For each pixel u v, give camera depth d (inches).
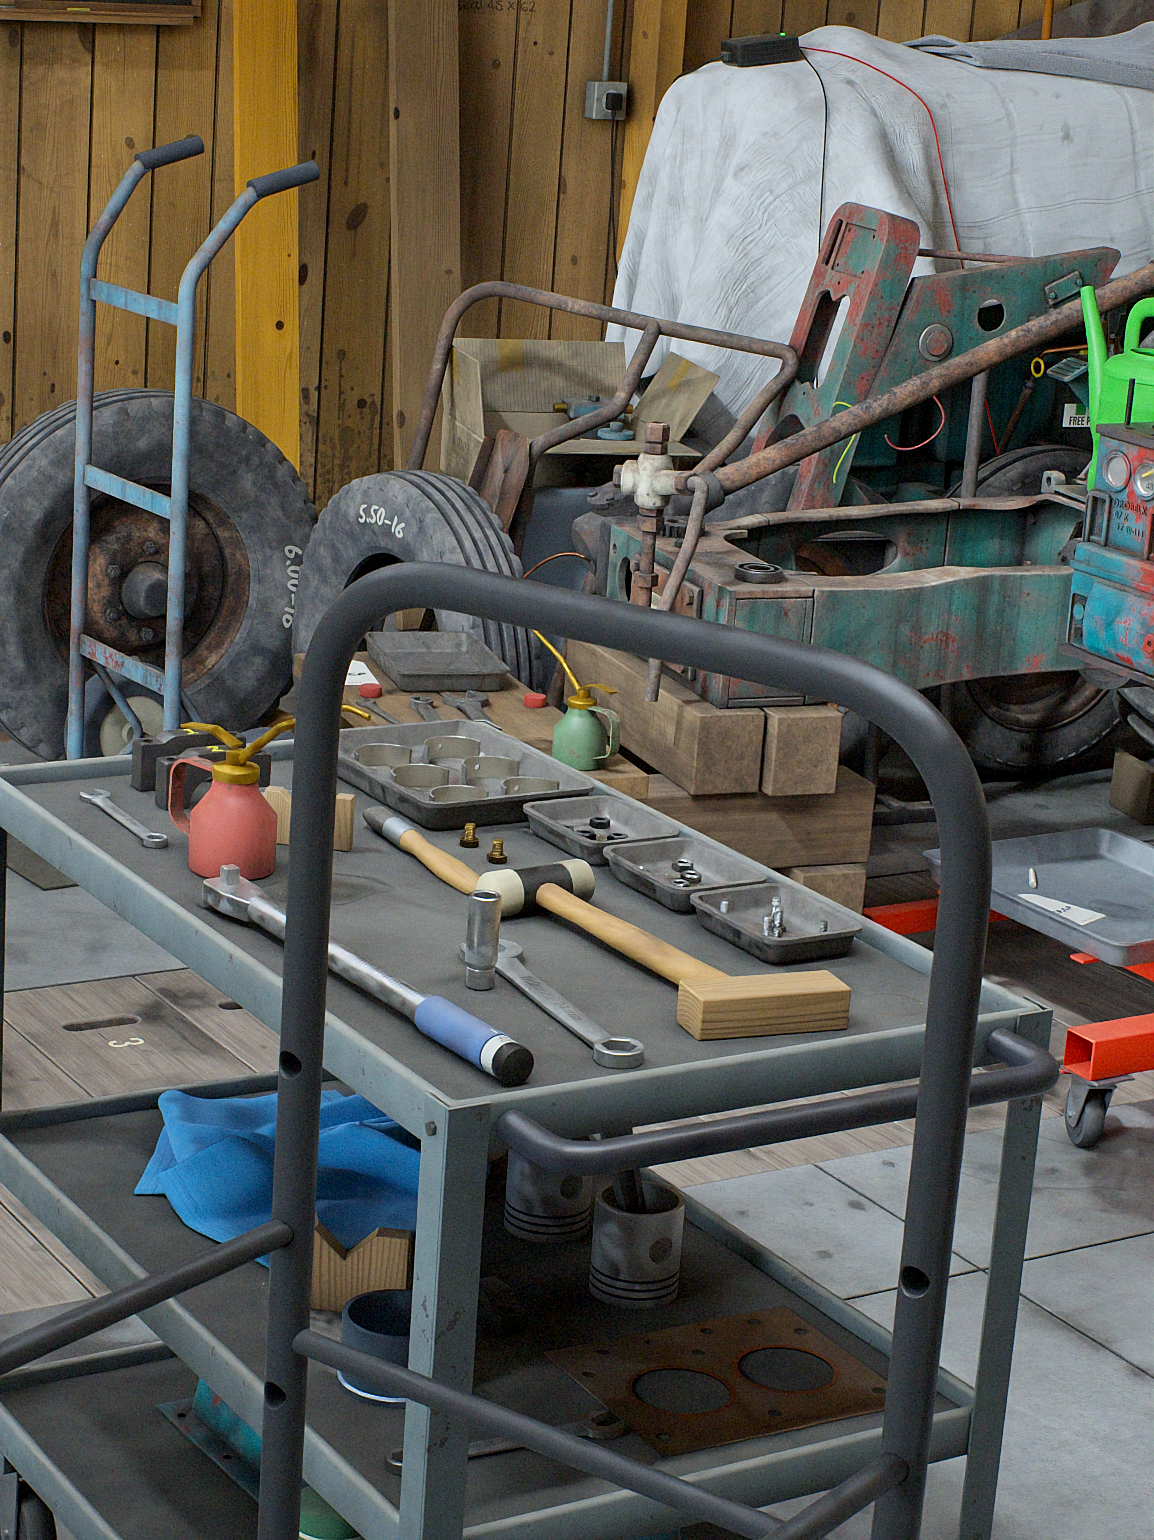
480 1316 110.17
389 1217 116.99
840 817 191.28
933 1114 72.54
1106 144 256.33
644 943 103.70
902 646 189.43
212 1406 123.53
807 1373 107.68
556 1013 98.97
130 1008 188.62
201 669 233.98
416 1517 93.64
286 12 267.50
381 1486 98.28
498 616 77.32
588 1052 96.66
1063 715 249.71
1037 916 189.93
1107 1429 145.39
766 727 187.35
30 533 221.90
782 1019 99.05
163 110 267.88
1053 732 249.31
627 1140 89.48
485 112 284.01
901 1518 75.26
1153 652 181.56
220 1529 116.76
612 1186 113.00
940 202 248.09
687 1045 97.81
